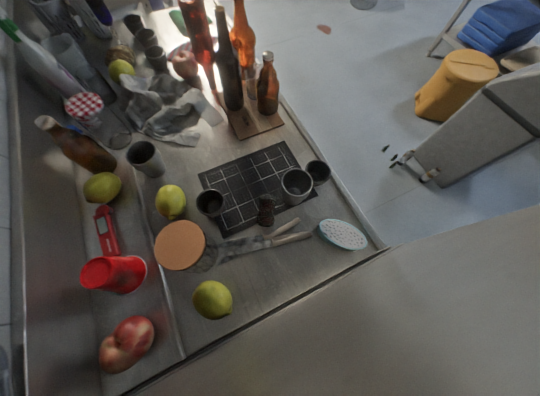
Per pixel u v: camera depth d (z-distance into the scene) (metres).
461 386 0.083
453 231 0.379
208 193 0.575
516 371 0.078
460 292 0.153
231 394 0.182
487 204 1.572
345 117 1.886
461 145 1.370
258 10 2.517
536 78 0.997
